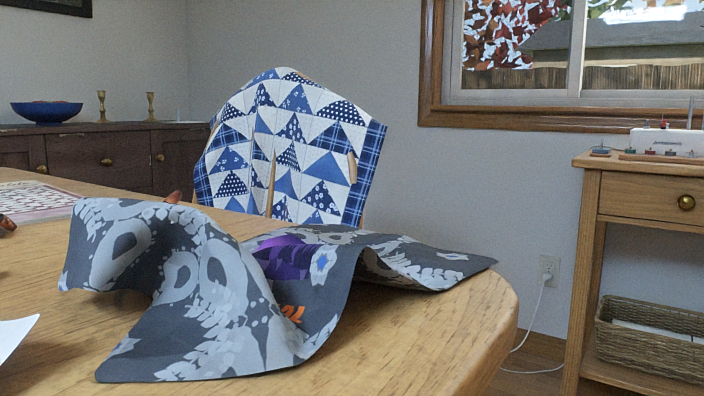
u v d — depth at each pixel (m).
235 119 0.844
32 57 1.915
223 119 0.849
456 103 1.791
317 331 0.228
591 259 1.157
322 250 0.261
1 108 1.841
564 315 1.613
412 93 1.825
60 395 0.182
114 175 1.822
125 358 0.205
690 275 1.388
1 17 1.805
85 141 1.714
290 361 0.202
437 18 1.728
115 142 1.811
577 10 1.519
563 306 1.611
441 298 0.285
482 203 1.727
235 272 0.234
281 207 0.820
